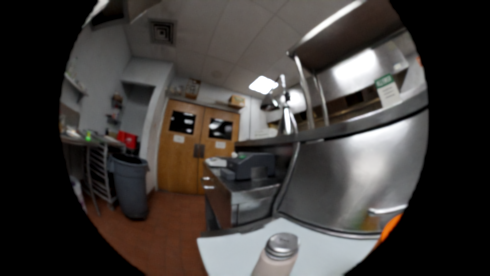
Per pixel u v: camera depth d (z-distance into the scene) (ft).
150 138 4.504
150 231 1.186
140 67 4.467
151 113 4.578
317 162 0.840
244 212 0.748
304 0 2.020
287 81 7.678
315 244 0.229
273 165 1.391
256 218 0.774
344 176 0.517
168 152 5.933
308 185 0.760
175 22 3.093
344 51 1.278
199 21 3.381
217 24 3.668
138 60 4.387
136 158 2.993
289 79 7.410
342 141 0.713
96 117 1.795
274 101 2.551
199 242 0.323
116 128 3.976
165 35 3.735
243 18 3.403
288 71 6.593
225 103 8.290
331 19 0.786
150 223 1.599
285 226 0.545
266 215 0.830
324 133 0.951
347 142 0.658
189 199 5.100
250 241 0.400
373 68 2.283
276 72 6.864
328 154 0.782
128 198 1.390
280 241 0.180
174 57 5.408
